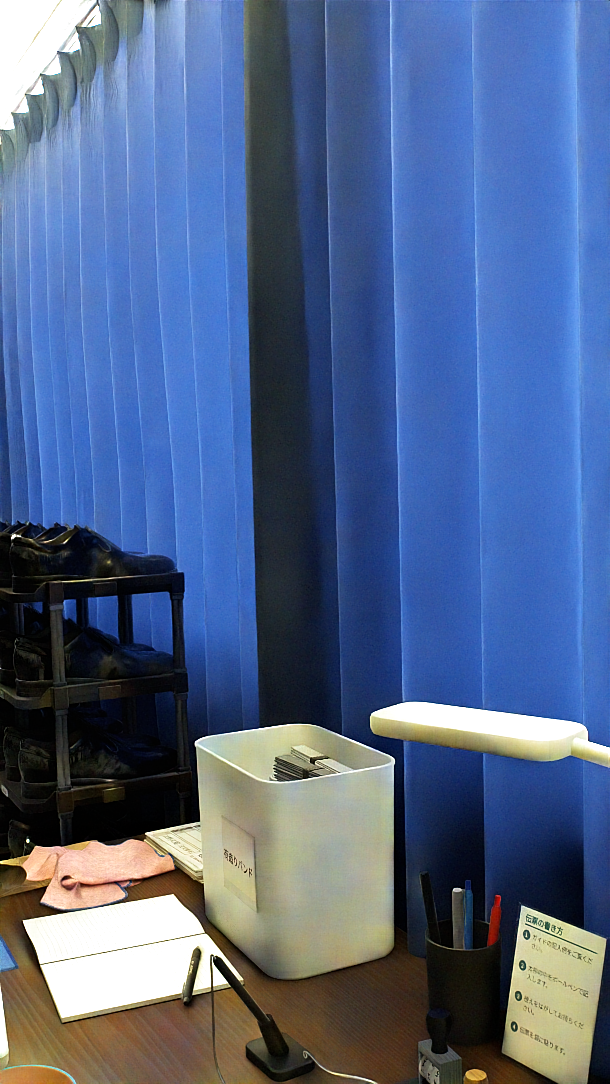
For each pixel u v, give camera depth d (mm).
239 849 1337
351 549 1443
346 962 1310
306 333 1570
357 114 1407
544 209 1128
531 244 1133
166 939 1401
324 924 1293
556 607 1152
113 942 1388
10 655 2002
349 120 1409
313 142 1550
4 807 2193
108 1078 1082
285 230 1570
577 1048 1027
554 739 817
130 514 2279
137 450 2266
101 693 1894
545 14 1116
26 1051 1137
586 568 1033
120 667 1954
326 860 1289
